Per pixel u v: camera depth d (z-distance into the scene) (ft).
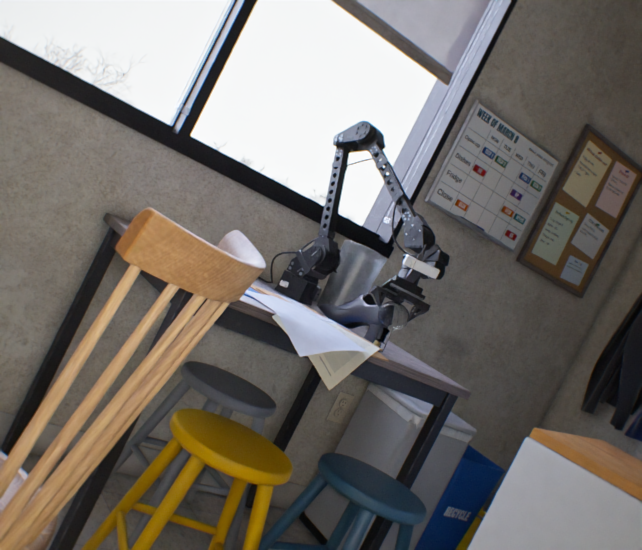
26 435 2.427
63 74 6.565
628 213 10.441
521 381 10.318
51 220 6.656
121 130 6.737
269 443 5.767
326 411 8.784
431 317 9.182
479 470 8.901
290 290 7.233
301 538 8.246
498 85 8.695
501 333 9.862
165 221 2.236
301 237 7.964
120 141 6.760
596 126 9.662
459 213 8.879
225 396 6.538
